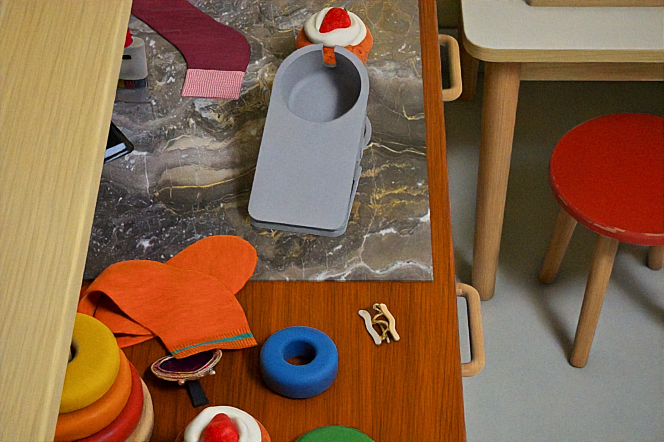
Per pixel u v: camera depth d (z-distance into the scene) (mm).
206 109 1491
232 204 1392
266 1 1622
